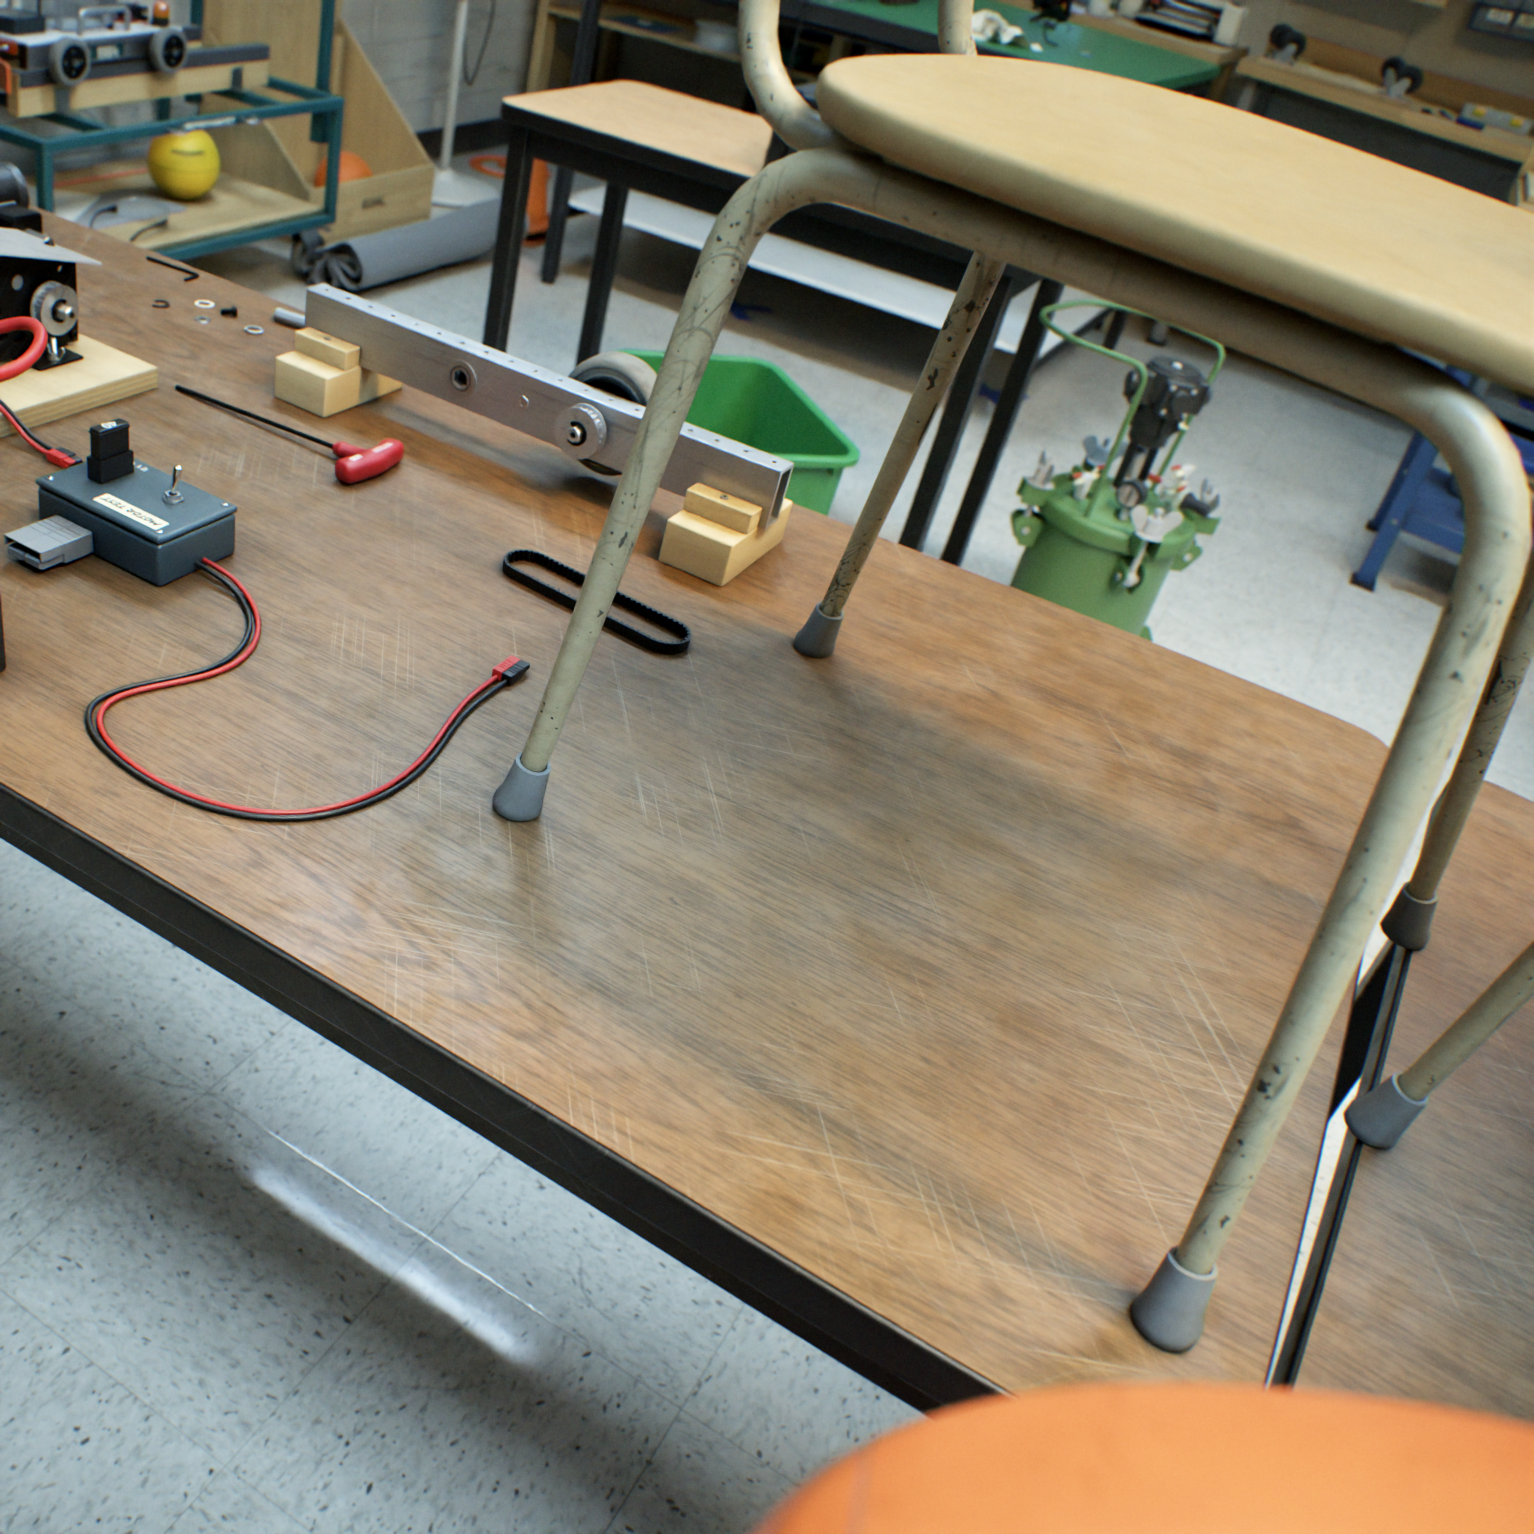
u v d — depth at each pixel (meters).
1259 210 0.529
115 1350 1.333
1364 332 0.467
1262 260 0.473
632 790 0.896
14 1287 1.368
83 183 3.593
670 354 0.676
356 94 4.413
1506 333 0.451
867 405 3.716
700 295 0.655
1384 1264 0.675
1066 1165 0.699
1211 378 2.394
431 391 1.266
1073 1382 0.600
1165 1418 0.212
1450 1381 0.623
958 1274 0.637
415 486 1.204
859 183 0.587
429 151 5.053
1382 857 0.521
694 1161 0.665
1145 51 3.844
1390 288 0.456
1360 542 3.493
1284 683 2.802
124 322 1.397
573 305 4.012
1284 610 3.083
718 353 3.871
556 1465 1.308
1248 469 3.780
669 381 0.681
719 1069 0.714
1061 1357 0.610
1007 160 0.519
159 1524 1.211
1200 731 1.068
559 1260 1.484
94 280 1.478
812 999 0.766
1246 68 4.056
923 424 0.939
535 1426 1.336
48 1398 1.285
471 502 1.196
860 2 3.505
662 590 1.121
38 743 0.843
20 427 1.145
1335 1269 0.669
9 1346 1.319
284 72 4.238
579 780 0.896
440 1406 1.337
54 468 1.127
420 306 3.809
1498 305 0.474
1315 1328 0.639
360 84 4.390
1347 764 1.063
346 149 4.521
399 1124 1.593
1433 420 0.475
